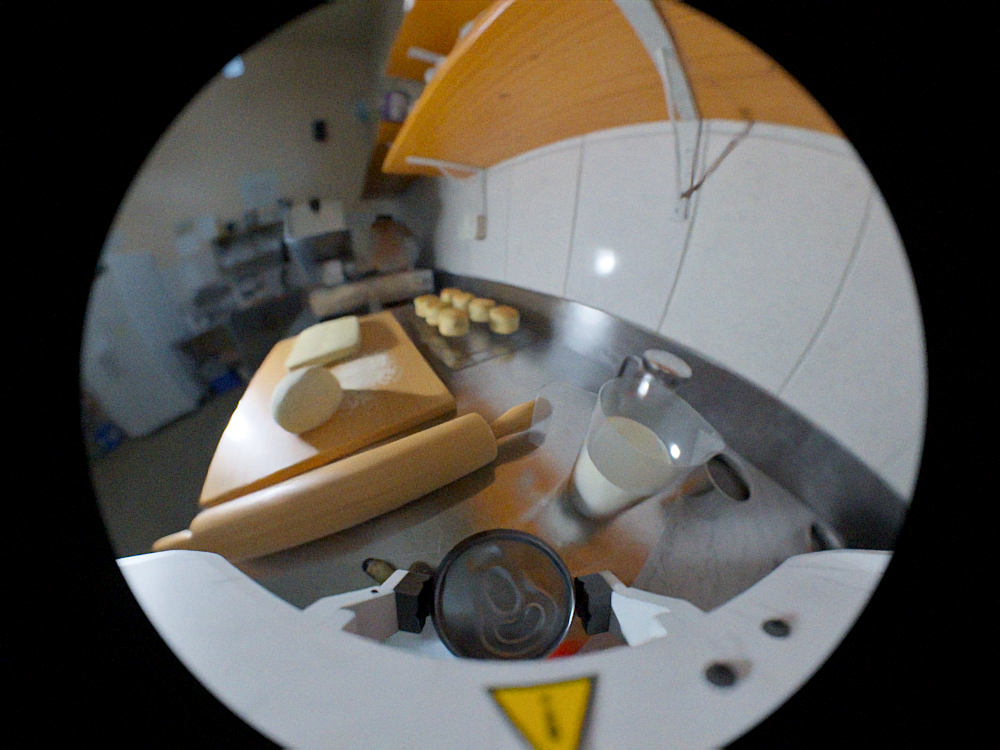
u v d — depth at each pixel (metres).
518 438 0.232
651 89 0.080
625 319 0.320
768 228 0.107
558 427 0.247
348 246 0.506
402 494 0.136
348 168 1.452
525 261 0.468
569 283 0.398
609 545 0.135
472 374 0.334
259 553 0.076
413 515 0.153
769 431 0.163
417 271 0.691
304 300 1.776
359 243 0.637
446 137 0.246
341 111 0.938
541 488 0.182
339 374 0.288
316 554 0.107
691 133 0.110
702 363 0.231
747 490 0.119
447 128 0.216
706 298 0.211
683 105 0.081
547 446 0.223
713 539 0.119
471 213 0.549
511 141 0.268
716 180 0.127
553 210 0.347
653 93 0.085
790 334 0.129
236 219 0.898
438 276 0.856
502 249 0.512
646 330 0.290
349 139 1.226
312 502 0.103
